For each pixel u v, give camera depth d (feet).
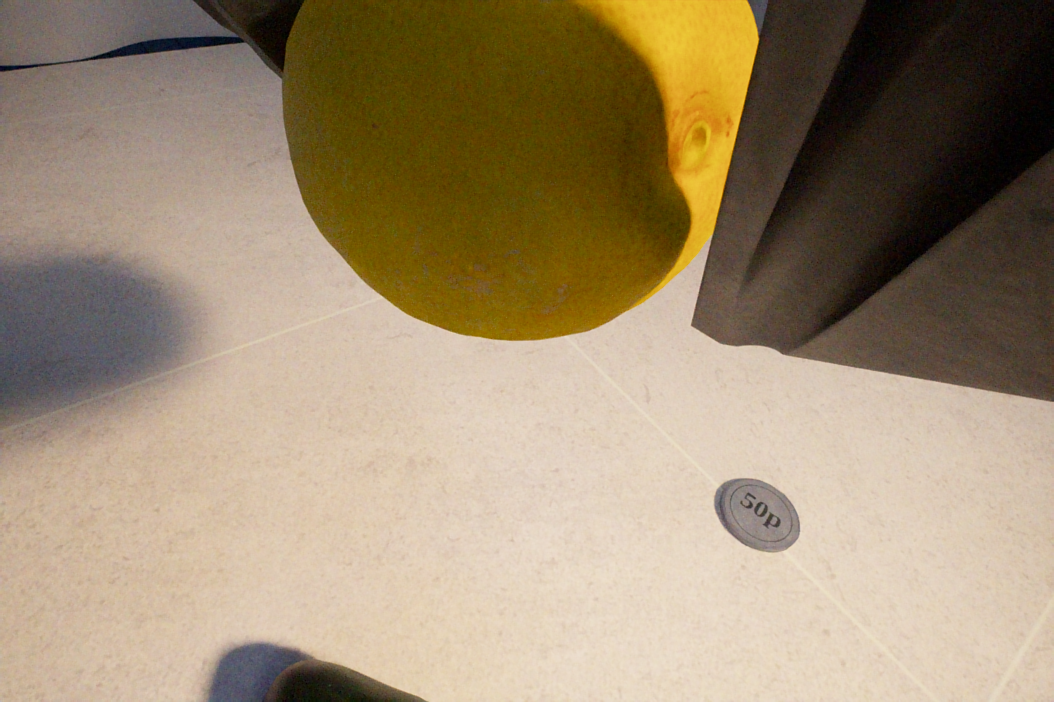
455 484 0.607
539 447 0.652
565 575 0.550
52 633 0.464
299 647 0.480
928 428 0.738
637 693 0.484
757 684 0.499
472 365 0.728
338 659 0.477
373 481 0.598
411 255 0.196
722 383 0.754
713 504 0.624
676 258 0.210
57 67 1.198
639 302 0.242
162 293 0.757
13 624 0.465
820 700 0.495
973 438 0.734
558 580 0.546
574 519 0.593
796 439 0.701
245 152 1.032
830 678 0.509
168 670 0.456
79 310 0.719
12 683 0.436
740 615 0.541
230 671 0.461
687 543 0.588
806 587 0.567
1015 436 0.744
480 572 0.543
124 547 0.520
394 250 0.198
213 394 0.652
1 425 0.593
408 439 0.640
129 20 1.296
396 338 0.746
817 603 0.557
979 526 0.640
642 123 0.165
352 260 0.226
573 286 0.200
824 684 0.504
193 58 1.301
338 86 0.179
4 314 0.700
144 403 0.633
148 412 0.625
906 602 0.567
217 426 0.623
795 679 0.505
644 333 0.806
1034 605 0.578
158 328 0.713
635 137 0.166
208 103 1.152
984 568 0.603
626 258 0.194
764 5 1.890
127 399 0.634
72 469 0.568
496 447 0.645
